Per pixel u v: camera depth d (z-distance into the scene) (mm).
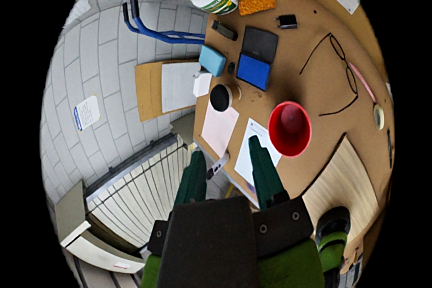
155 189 1711
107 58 513
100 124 679
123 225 1327
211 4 233
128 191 1222
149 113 1138
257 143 110
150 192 1629
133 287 1132
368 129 93
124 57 653
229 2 236
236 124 432
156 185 1694
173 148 1642
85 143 554
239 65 332
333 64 150
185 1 662
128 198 1258
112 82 655
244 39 298
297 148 233
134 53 717
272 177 75
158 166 1544
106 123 741
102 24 310
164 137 1501
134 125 1056
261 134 374
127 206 1303
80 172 526
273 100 311
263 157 92
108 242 1069
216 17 326
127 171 1061
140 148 1247
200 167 124
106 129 760
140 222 1723
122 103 833
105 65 524
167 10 723
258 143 110
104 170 852
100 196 818
